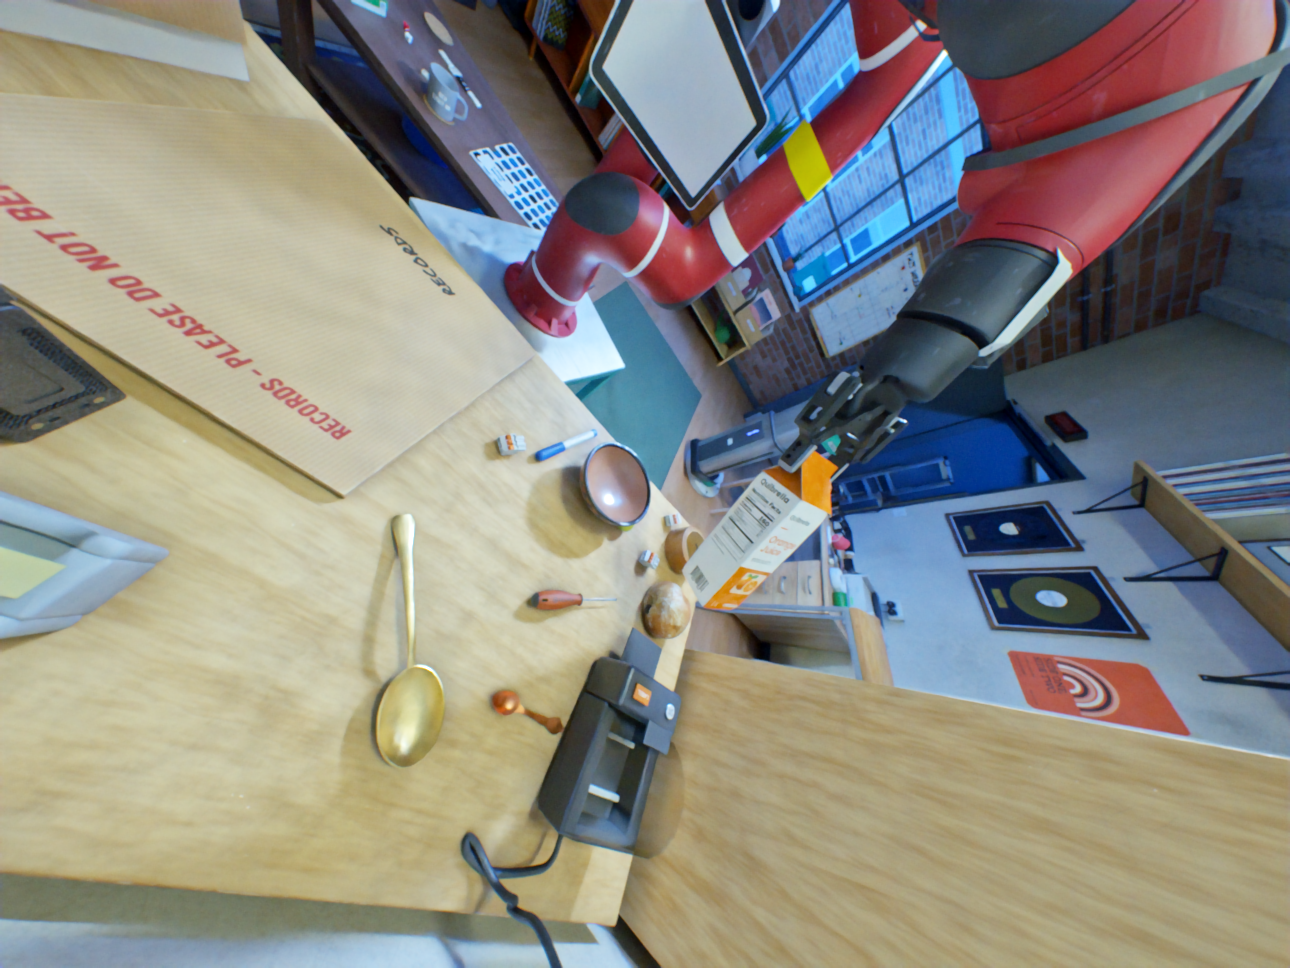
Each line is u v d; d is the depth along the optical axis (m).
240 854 0.202
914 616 2.023
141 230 0.228
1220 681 1.231
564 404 0.504
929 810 0.292
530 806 0.328
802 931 0.291
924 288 0.248
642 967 0.357
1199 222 1.919
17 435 0.179
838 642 2.016
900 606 2.079
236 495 0.238
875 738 0.348
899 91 0.381
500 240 0.721
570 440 0.475
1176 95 0.155
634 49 0.389
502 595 0.361
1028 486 2.099
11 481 0.180
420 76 1.006
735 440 2.047
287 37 0.974
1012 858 0.250
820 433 0.290
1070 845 0.239
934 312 0.238
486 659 0.332
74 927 0.168
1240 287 1.954
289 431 0.258
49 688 0.173
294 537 0.254
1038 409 2.418
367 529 0.288
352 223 0.331
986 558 1.988
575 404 0.522
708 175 0.523
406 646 0.288
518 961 0.284
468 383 0.381
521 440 0.407
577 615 0.425
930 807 0.293
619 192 0.477
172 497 0.217
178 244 0.239
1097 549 1.699
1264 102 1.600
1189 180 1.837
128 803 0.181
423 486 0.330
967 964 0.234
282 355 0.266
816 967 0.274
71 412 0.192
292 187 0.301
